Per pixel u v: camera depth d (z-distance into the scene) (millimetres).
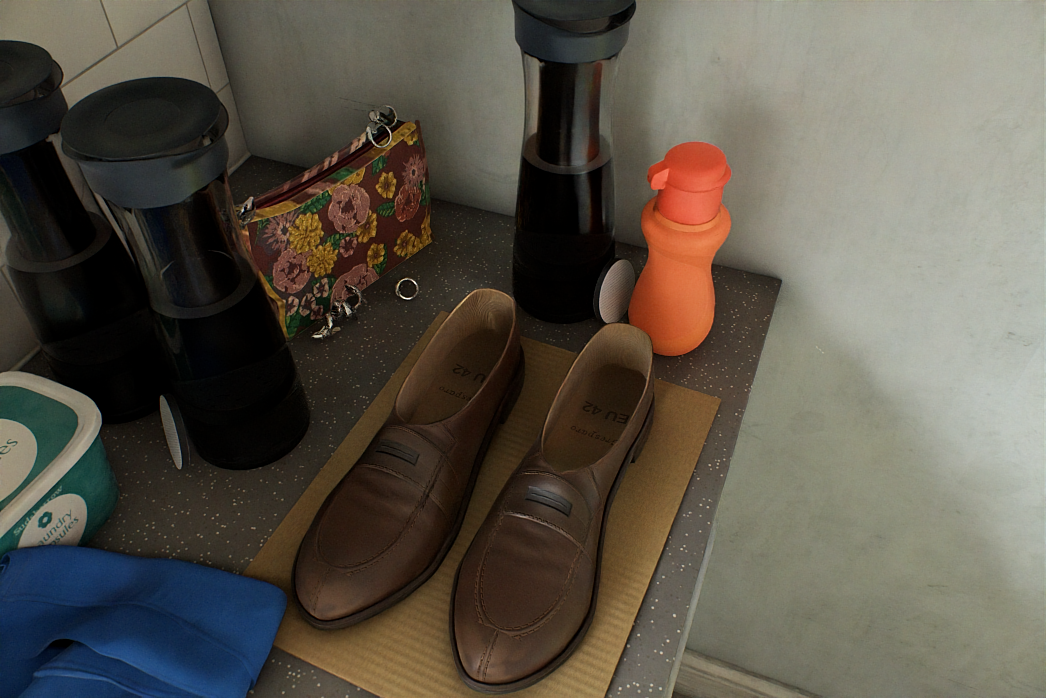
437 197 961
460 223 930
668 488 688
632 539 657
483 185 925
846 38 688
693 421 735
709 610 1322
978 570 1041
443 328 721
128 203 524
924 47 671
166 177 516
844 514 1063
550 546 597
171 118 530
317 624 595
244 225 718
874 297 838
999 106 680
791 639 1291
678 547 655
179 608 602
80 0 753
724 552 1207
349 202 799
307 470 708
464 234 917
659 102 784
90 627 584
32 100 555
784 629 1280
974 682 1193
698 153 673
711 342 803
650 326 764
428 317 830
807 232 817
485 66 826
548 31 623
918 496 995
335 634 607
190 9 876
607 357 732
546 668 574
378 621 614
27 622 615
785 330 905
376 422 738
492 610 576
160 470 710
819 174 773
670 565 645
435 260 888
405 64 859
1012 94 671
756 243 846
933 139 716
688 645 1416
